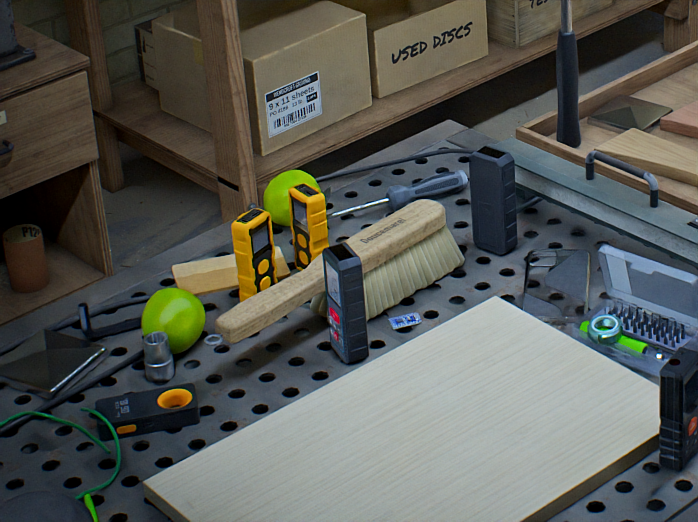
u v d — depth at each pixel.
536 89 4.504
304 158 3.769
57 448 1.784
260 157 3.771
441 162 2.305
